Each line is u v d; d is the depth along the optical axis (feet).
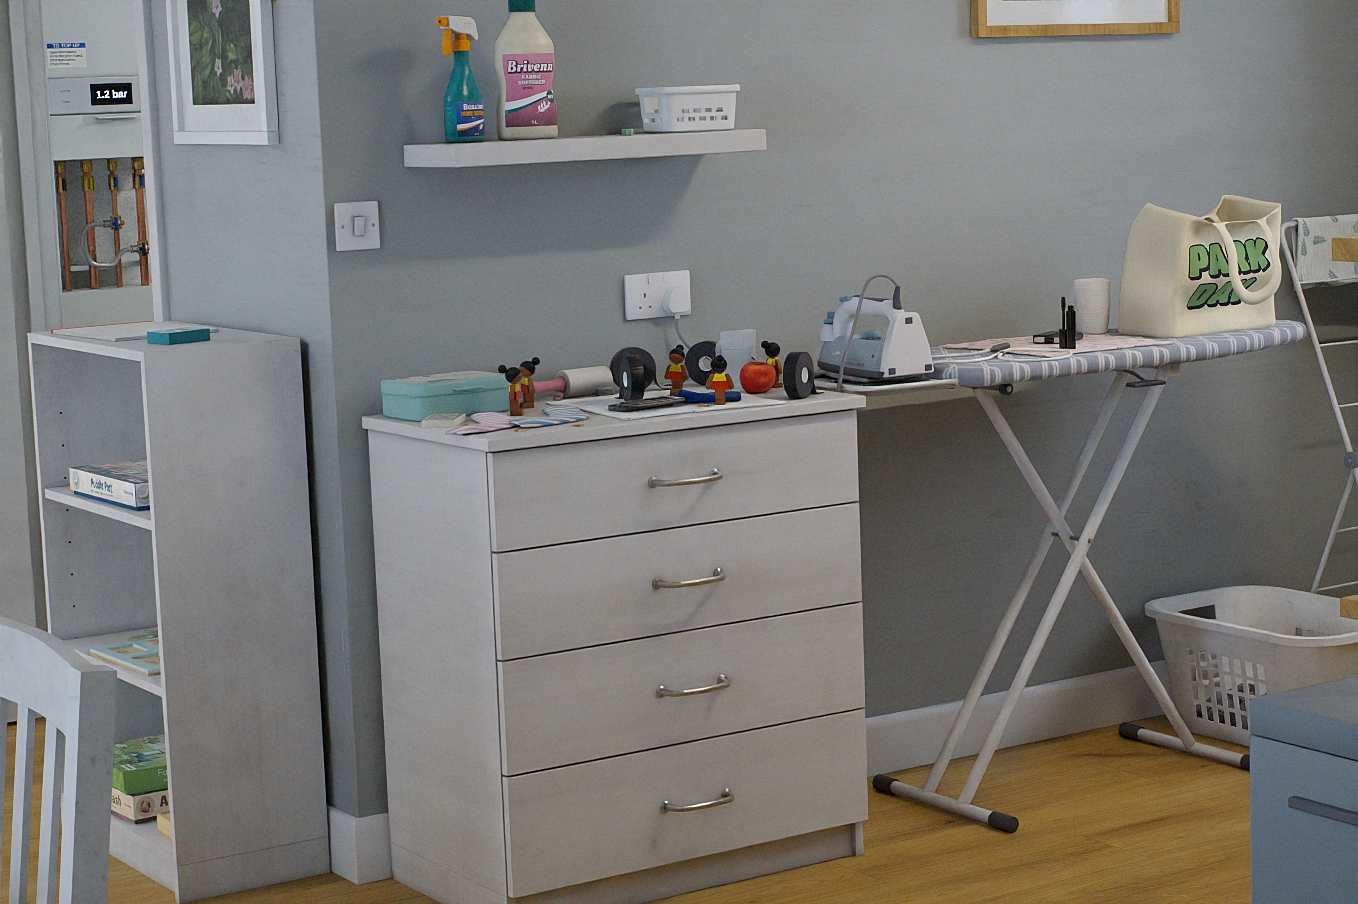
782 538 15.697
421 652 15.550
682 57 16.872
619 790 15.239
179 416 15.574
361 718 16.066
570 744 15.032
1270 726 9.748
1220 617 19.584
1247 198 18.217
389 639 15.889
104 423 17.337
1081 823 16.828
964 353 16.978
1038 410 18.728
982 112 18.216
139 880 16.372
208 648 15.806
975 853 16.267
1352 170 20.192
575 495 14.901
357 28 15.640
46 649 8.407
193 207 17.264
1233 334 17.704
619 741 15.208
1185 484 19.554
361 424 15.888
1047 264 18.651
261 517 15.914
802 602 15.819
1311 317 20.099
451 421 15.140
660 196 16.877
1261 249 17.964
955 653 18.521
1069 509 18.967
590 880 15.188
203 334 15.979
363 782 16.113
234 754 15.960
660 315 16.923
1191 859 15.974
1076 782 17.804
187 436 15.613
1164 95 19.098
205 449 15.681
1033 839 16.517
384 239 15.859
